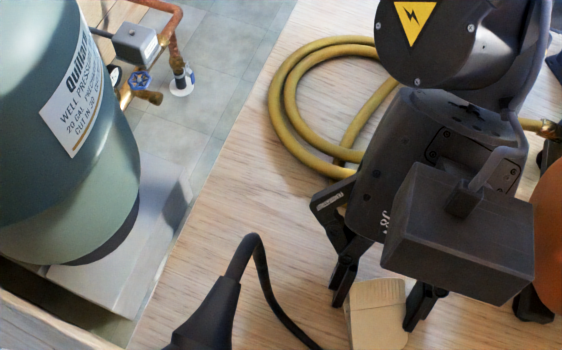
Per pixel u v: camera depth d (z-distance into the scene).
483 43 0.198
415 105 0.277
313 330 0.368
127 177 0.892
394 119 0.283
